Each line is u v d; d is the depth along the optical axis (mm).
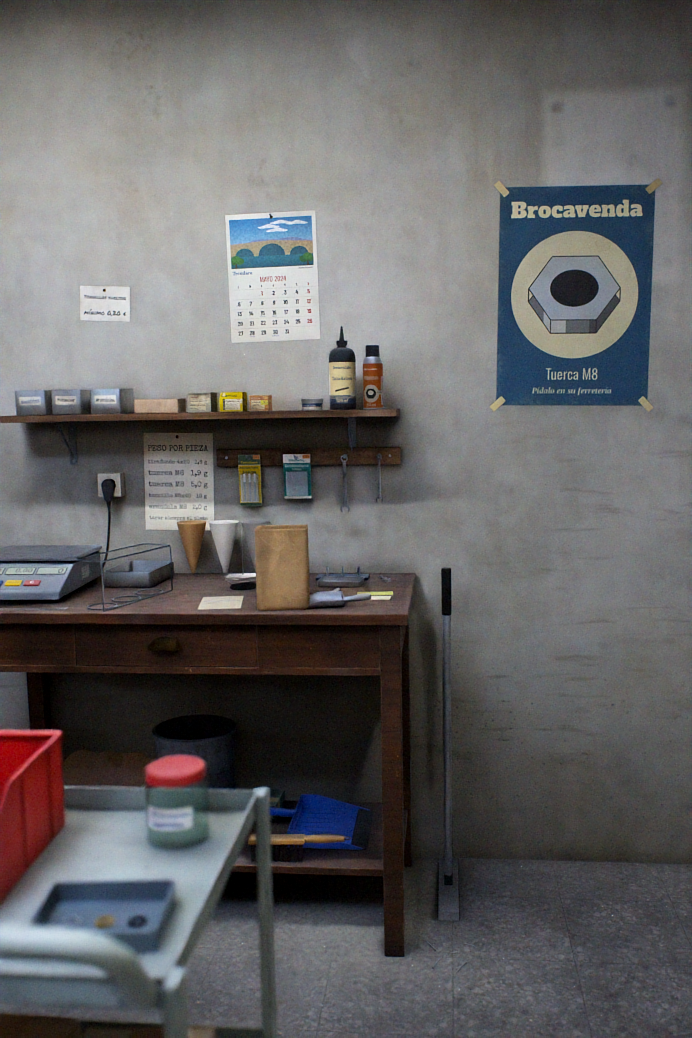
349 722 2860
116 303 2773
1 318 2812
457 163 2635
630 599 2735
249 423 2779
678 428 2665
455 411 2718
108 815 1264
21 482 2867
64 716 2946
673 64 2551
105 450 2830
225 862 1083
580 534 2726
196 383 2780
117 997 861
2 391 2839
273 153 2679
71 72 2706
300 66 2644
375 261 2689
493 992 2224
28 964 929
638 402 2665
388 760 2311
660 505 2695
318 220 2690
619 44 2558
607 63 2567
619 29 2553
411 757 2854
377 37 2615
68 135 2728
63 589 2447
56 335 2802
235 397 2632
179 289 2751
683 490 2684
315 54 2636
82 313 2786
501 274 2659
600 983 2251
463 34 2593
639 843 2819
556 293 2651
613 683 2769
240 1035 1305
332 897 2664
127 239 2748
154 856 1147
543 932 2470
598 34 2560
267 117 2669
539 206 2627
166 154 2708
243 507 2811
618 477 2697
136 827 1226
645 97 2568
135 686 2911
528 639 2778
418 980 2275
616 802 2811
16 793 1090
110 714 2930
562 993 2216
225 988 2258
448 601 2568
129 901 1040
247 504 2784
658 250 2612
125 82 2695
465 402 2712
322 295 2714
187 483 2817
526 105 2599
